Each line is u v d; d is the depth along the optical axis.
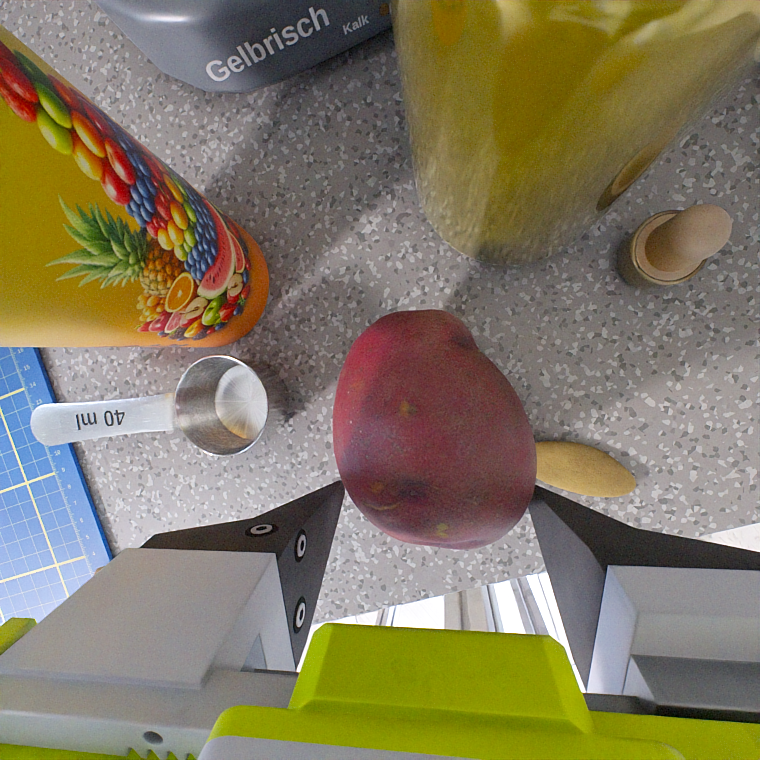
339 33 0.142
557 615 1.068
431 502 0.099
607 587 0.072
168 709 0.051
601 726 0.055
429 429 0.097
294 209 0.168
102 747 0.052
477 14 0.051
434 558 0.171
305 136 0.165
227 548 0.085
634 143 0.070
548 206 0.095
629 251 0.138
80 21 0.176
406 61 0.077
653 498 0.155
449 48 0.060
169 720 0.050
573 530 0.090
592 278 0.152
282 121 0.166
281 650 0.082
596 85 0.055
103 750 0.052
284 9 0.128
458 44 0.058
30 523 0.200
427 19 0.059
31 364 0.192
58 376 0.193
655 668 0.062
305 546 0.097
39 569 0.201
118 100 0.176
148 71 0.173
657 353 0.150
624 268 0.144
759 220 0.141
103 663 0.057
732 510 0.150
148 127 0.175
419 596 0.173
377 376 0.107
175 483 0.188
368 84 0.159
